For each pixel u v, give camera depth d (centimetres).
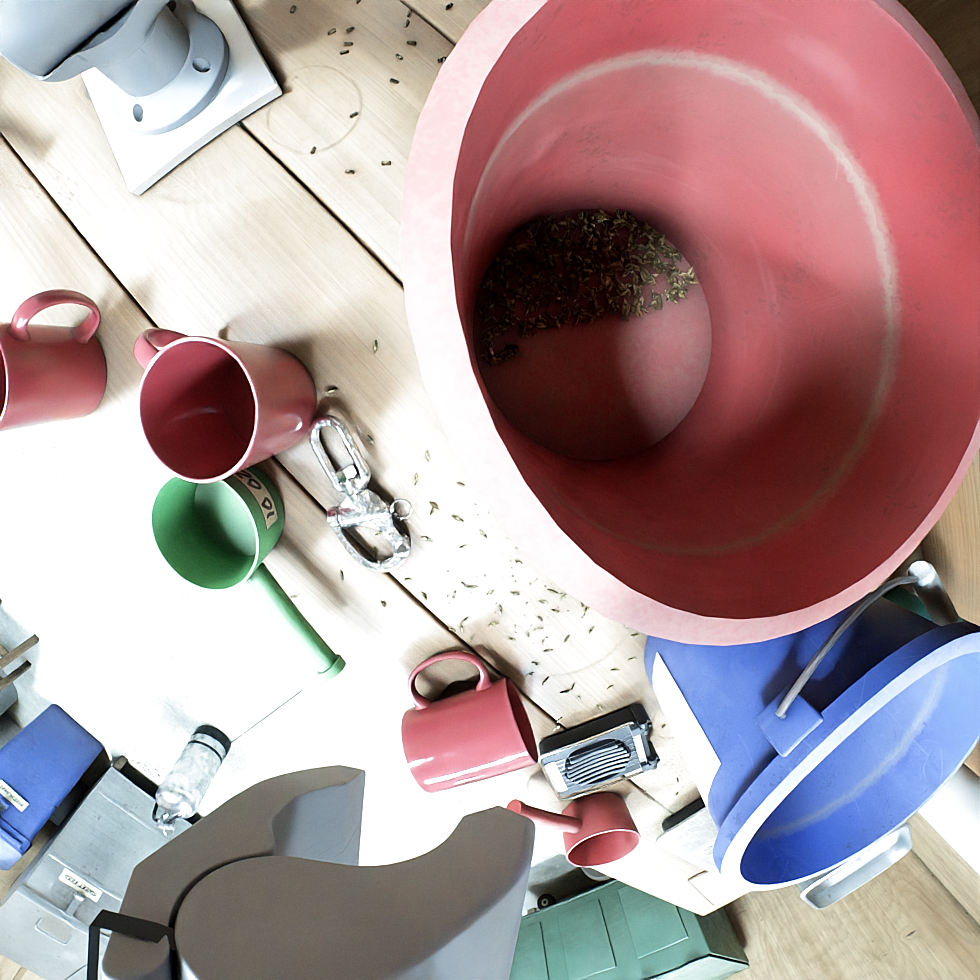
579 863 38.6
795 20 7.5
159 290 26.1
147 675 145.6
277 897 6.4
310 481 30.6
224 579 28.2
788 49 8.6
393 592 33.3
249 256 25.8
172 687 147.1
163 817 111.7
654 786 42.1
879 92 8.1
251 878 6.7
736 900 140.1
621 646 35.4
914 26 5.9
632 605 11.3
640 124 15.0
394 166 24.3
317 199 27.1
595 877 155.9
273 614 28.5
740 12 7.9
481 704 30.8
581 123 14.4
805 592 12.2
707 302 26.4
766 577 13.6
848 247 14.0
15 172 21.8
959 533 27.1
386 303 27.2
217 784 165.8
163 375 20.4
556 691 36.7
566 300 26.7
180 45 17.0
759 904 131.2
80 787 169.5
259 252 25.8
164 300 26.3
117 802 142.4
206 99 20.5
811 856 20.3
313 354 28.0
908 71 6.9
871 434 14.4
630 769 37.3
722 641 11.9
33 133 20.9
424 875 8.0
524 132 12.7
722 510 19.0
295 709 148.9
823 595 11.7
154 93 18.7
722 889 53.7
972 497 23.8
